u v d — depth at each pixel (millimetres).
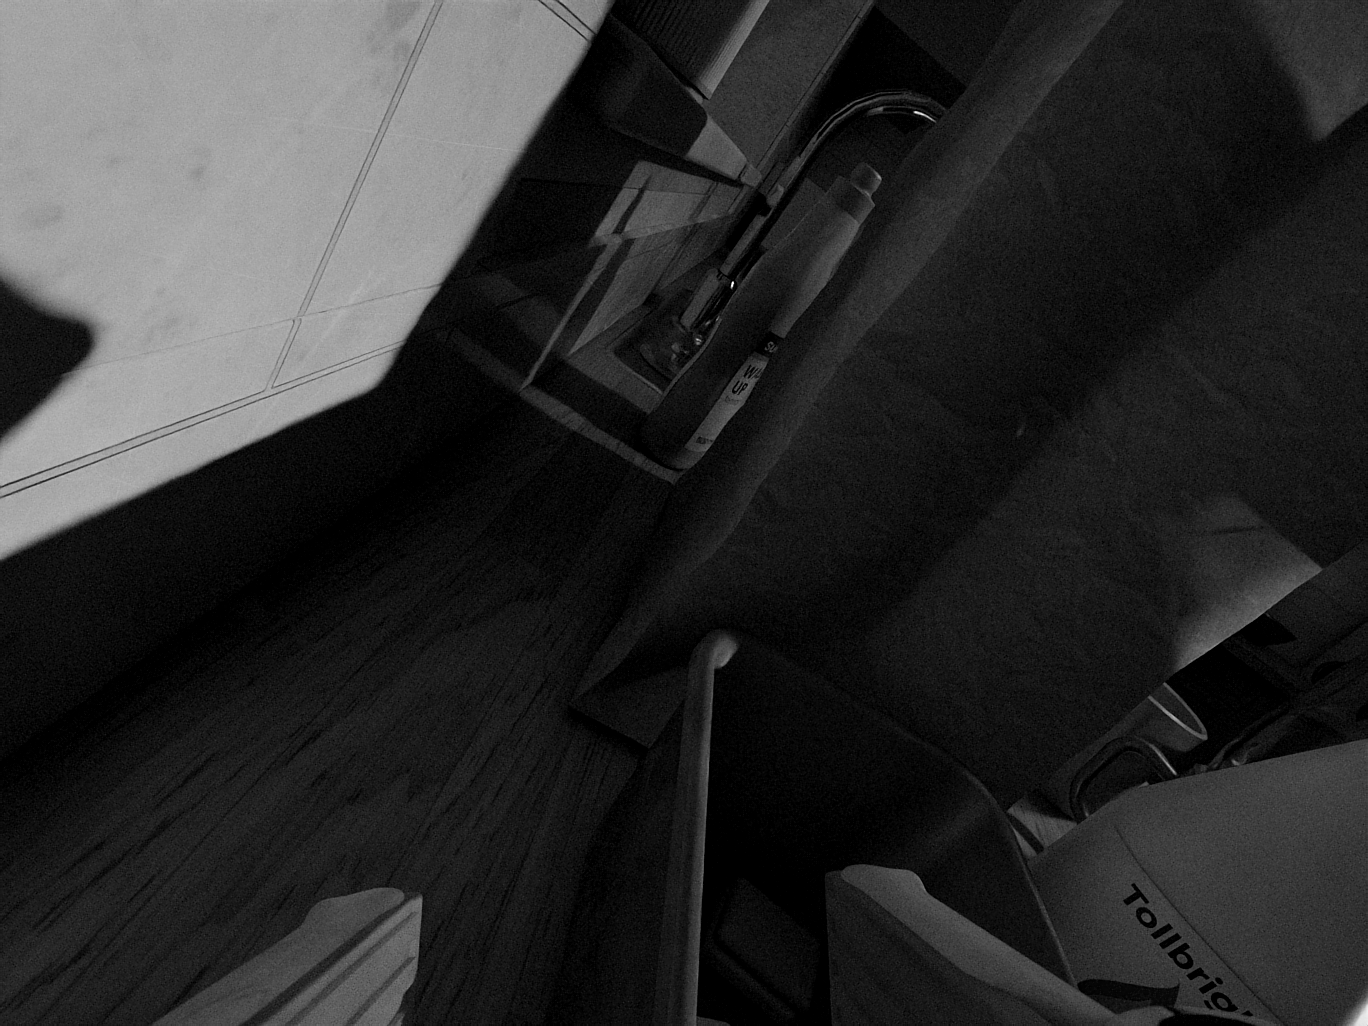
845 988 98
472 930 189
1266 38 173
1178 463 215
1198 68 176
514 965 189
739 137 1291
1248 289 204
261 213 119
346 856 184
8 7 67
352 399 208
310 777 194
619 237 458
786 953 221
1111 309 206
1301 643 2936
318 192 130
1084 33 179
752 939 218
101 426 117
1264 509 214
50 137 79
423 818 205
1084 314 204
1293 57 175
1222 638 231
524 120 194
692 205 775
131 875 155
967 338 206
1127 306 207
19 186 79
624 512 422
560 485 400
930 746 235
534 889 209
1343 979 199
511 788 230
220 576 202
